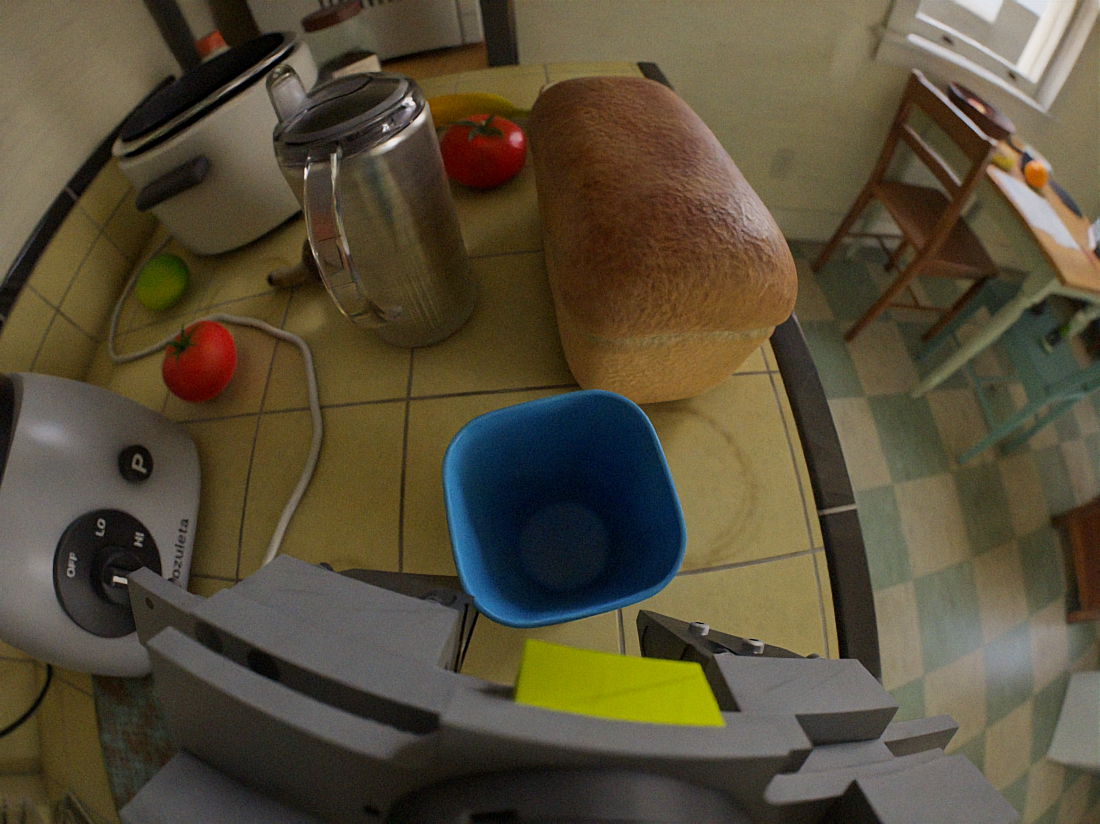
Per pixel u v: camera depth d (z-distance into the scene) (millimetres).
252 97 215
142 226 350
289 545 215
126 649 146
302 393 255
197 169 210
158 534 179
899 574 969
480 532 145
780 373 244
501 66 458
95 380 281
